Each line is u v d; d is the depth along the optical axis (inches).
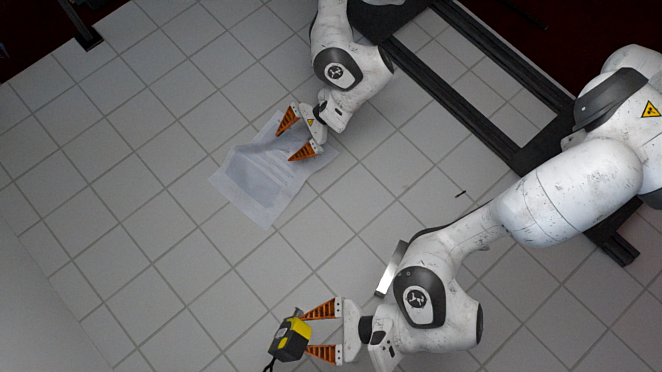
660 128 28.37
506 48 57.57
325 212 52.80
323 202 53.18
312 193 53.52
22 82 58.28
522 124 56.11
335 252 51.37
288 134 55.81
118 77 58.43
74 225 52.49
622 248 49.99
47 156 55.13
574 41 94.63
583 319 49.01
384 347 34.84
